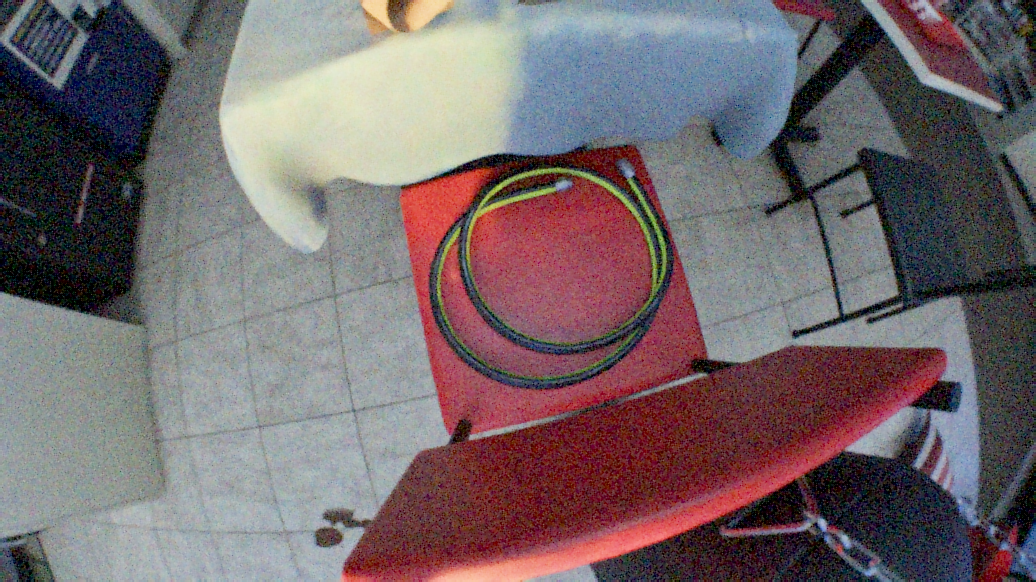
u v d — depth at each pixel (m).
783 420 0.165
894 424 0.913
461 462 0.246
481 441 0.290
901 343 0.968
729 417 0.198
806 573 0.139
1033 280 0.234
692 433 0.194
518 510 0.158
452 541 0.139
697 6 0.278
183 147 1.086
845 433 0.136
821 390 0.181
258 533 0.851
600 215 0.549
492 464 0.230
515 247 0.539
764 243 1.023
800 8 0.712
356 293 0.983
